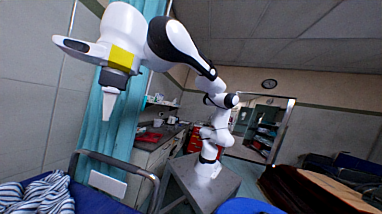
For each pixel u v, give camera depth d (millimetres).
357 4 760
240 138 4005
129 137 486
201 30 1260
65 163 554
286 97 1805
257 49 1428
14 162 393
